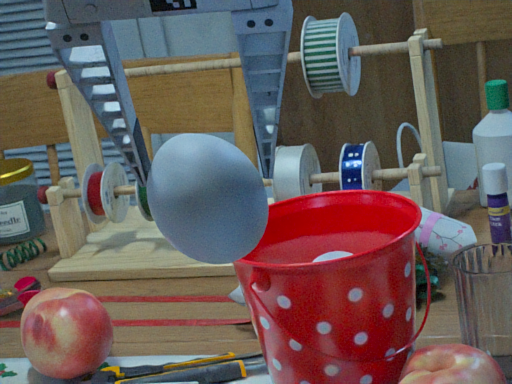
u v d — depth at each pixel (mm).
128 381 1123
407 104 3337
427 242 1243
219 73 1612
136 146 697
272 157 695
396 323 982
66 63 659
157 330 1259
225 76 1610
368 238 1071
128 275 1400
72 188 1471
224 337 1217
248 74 654
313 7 3317
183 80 1640
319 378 984
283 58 645
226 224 675
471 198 1464
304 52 1354
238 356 1140
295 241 1081
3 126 1731
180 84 1644
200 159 682
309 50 1353
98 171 1449
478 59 1895
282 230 1075
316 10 3317
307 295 950
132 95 1682
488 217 1399
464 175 1781
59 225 1446
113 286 1391
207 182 676
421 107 1352
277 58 657
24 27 3593
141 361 1195
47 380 1191
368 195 1063
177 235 685
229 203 675
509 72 3226
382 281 958
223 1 614
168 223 685
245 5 616
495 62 3227
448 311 1189
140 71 1455
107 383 1128
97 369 1196
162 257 1410
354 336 966
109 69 658
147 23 3459
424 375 917
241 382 1121
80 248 1484
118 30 3507
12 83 1707
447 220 1244
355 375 981
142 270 1392
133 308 1322
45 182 3761
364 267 945
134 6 621
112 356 1219
